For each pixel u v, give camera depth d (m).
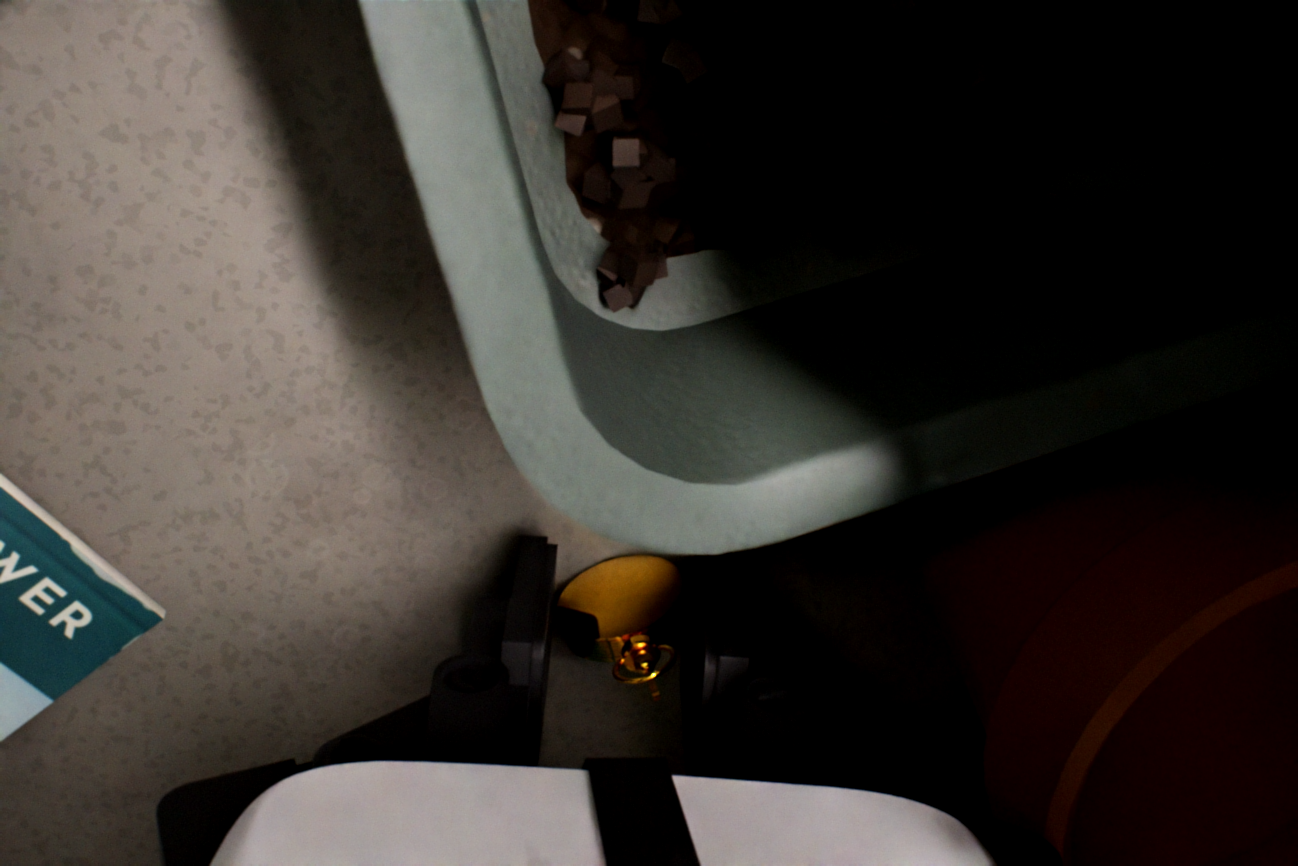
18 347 0.193
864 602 0.259
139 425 0.203
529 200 0.137
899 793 0.171
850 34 0.150
